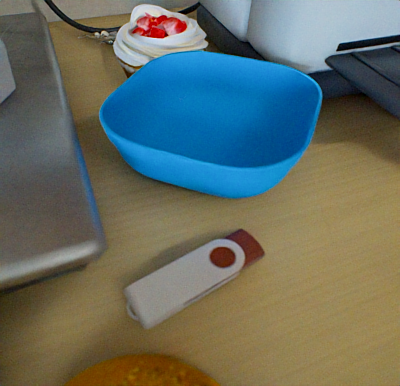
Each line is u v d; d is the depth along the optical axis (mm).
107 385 81
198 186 134
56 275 115
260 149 173
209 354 109
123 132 158
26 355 108
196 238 141
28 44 188
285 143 167
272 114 184
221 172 115
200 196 157
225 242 128
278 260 134
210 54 172
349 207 153
